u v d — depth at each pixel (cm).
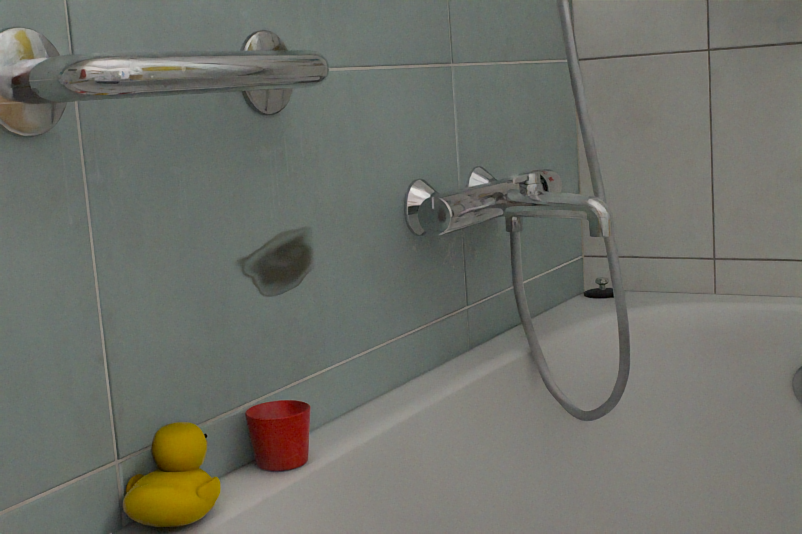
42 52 79.2
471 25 137.6
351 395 116.0
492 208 124.7
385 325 121.6
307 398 109.3
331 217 112.2
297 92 106.9
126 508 84.4
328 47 111.2
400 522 110.5
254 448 98.2
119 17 86.6
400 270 124.1
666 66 159.8
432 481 116.1
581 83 124.1
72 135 82.9
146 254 89.7
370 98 118.1
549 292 160.3
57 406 82.1
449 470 119.3
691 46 157.5
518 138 150.2
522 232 151.9
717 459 153.1
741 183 157.2
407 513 111.7
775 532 148.6
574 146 167.5
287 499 95.2
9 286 78.2
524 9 150.9
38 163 80.2
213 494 86.1
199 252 95.2
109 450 86.7
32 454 80.2
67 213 82.6
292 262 106.4
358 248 116.6
